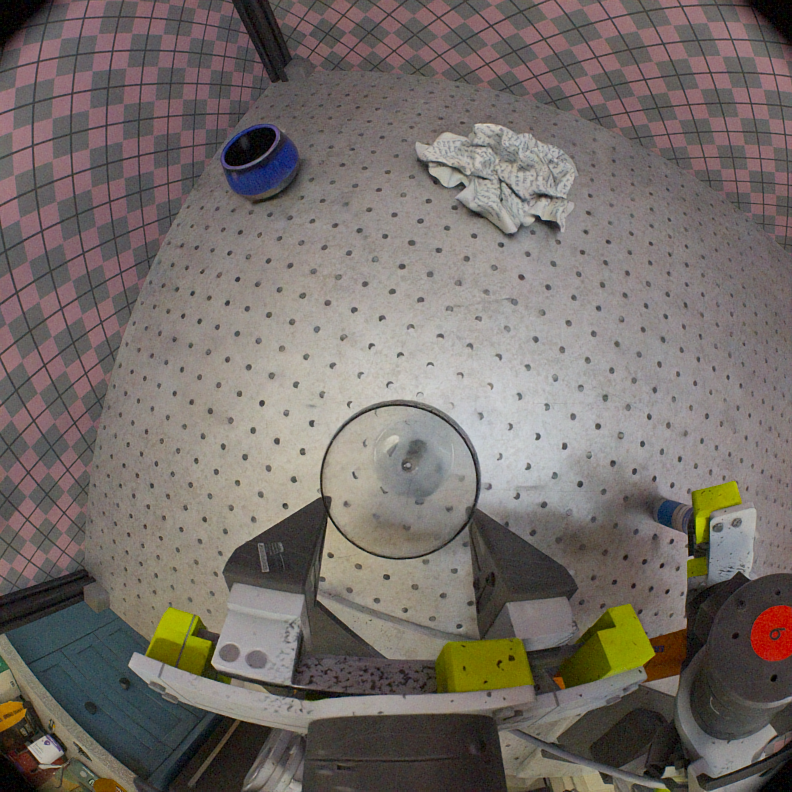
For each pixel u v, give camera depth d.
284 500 0.278
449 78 0.300
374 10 0.210
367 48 0.274
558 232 0.275
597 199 0.274
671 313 0.259
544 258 0.274
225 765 0.410
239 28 0.214
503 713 0.056
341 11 0.215
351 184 0.298
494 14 0.184
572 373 0.264
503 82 0.280
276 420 0.284
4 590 0.154
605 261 0.271
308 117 0.314
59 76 0.082
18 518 0.191
